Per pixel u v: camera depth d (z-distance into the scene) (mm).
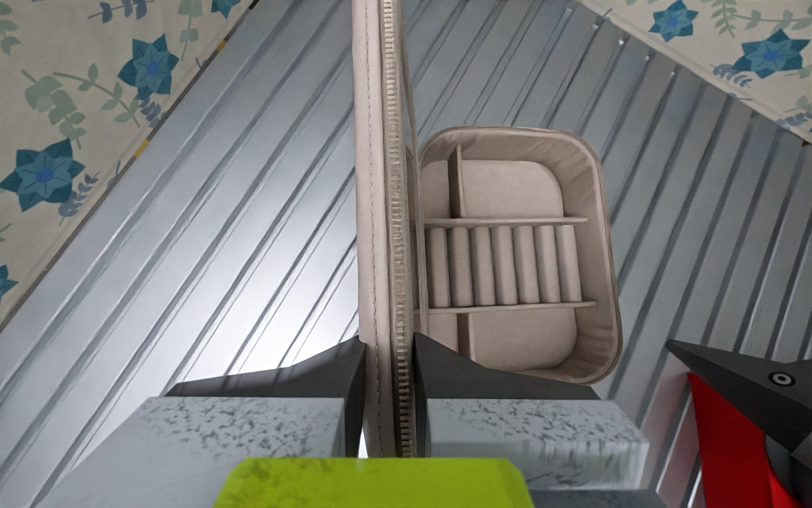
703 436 356
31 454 289
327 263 341
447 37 394
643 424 357
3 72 215
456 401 70
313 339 329
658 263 386
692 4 371
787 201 423
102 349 307
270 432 61
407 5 394
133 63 287
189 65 340
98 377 303
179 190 334
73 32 238
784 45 363
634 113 410
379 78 125
